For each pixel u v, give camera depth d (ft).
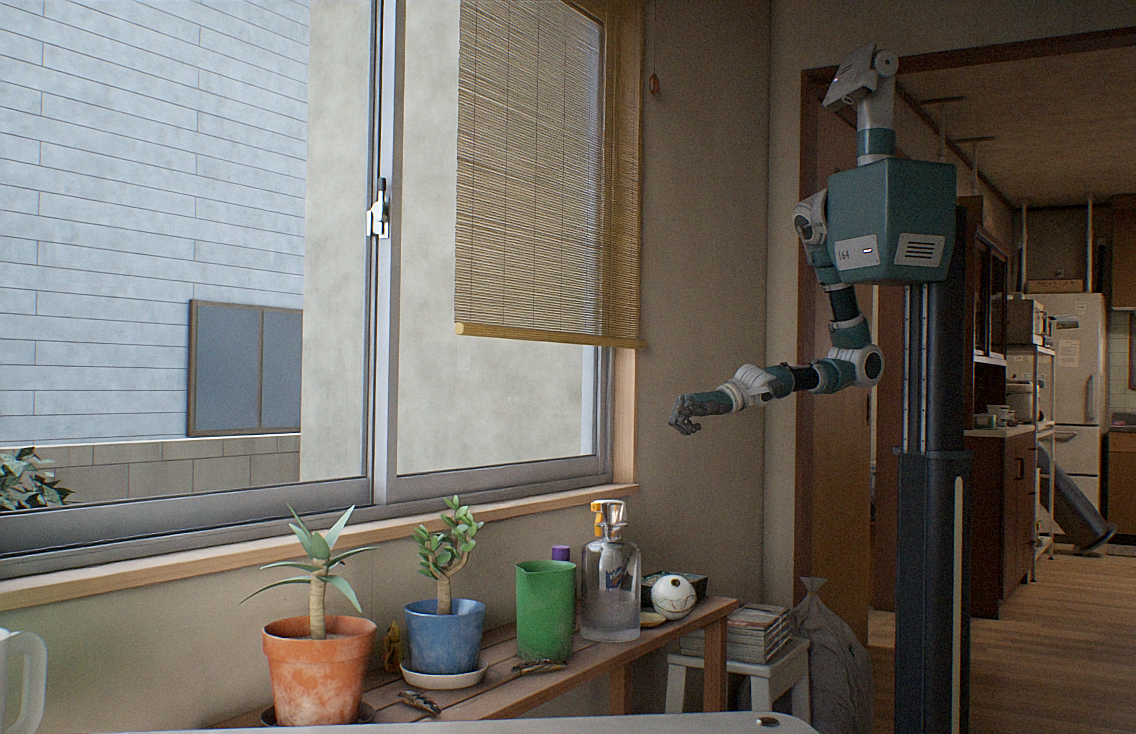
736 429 10.404
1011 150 20.121
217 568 4.720
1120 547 23.284
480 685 5.337
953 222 6.626
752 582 10.830
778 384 6.746
